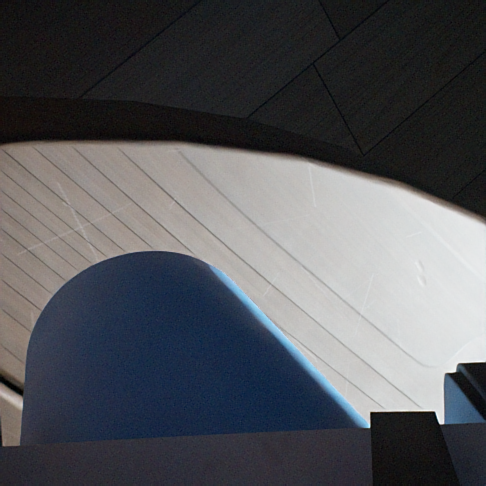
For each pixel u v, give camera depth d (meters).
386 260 0.313
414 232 0.314
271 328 0.191
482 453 0.082
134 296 0.198
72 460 0.084
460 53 1.651
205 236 0.280
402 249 0.314
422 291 0.324
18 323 0.263
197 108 1.468
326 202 0.294
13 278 0.258
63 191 0.256
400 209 0.308
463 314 0.336
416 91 1.637
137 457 0.084
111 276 0.210
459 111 1.693
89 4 1.341
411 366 0.334
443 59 1.639
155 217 0.270
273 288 0.297
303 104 1.548
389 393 0.333
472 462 0.080
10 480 0.080
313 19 1.504
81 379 0.173
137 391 0.164
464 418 0.146
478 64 1.676
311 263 0.300
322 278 0.304
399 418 0.089
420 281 0.322
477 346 0.345
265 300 0.297
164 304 0.193
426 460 0.075
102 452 0.086
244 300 0.205
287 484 0.076
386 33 1.572
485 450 0.083
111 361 0.175
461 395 0.147
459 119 1.699
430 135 1.682
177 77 1.436
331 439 0.087
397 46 1.590
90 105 0.279
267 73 1.500
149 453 0.085
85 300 0.203
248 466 0.081
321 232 0.297
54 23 1.329
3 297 0.258
